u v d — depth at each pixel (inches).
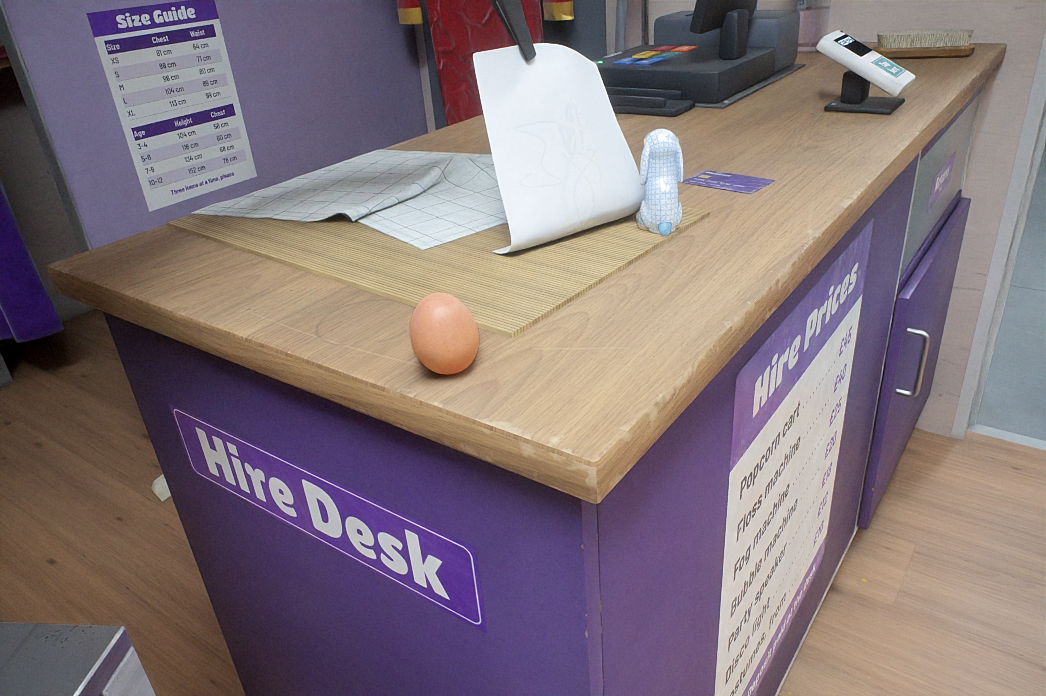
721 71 45.15
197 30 69.30
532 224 26.43
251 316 24.40
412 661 27.76
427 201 32.94
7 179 103.14
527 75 27.09
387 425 22.09
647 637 24.74
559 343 21.36
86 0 61.44
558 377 19.76
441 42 83.37
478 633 24.14
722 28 47.33
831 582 54.24
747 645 36.83
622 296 23.74
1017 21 57.16
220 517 32.65
